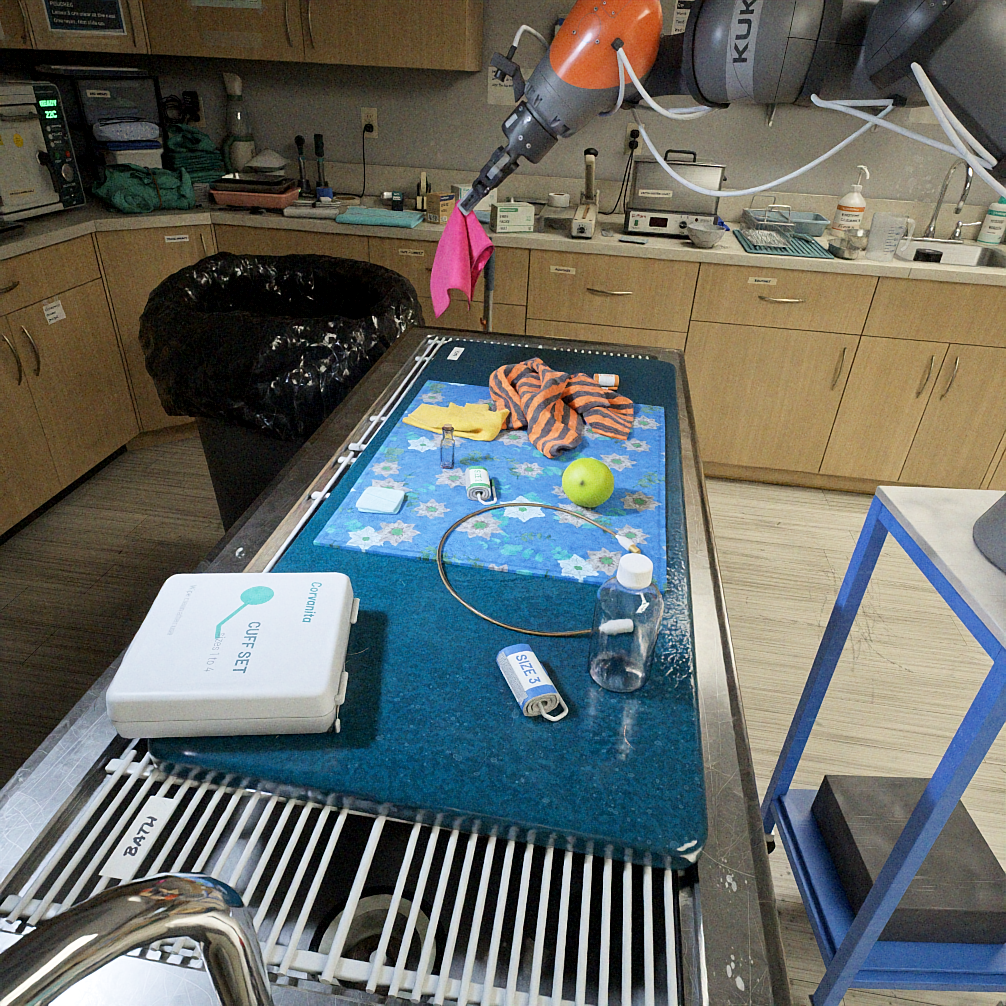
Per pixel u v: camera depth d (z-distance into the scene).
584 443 1.121
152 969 0.489
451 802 0.576
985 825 1.662
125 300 2.699
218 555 0.889
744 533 2.670
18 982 0.218
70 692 1.880
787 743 1.393
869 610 2.315
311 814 0.760
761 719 1.905
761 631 2.205
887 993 1.347
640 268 2.601
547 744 0.628
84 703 0.678
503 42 2.835
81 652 2.005
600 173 3.023
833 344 2.635
